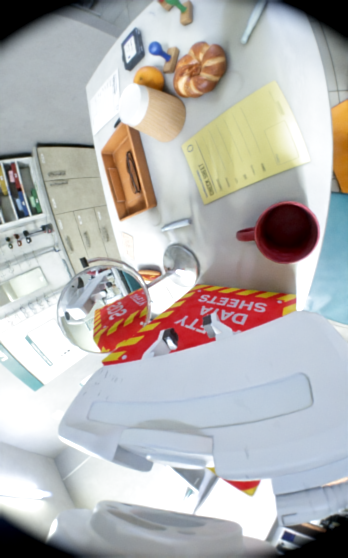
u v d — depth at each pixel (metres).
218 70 0.134
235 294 0.316
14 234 0.995
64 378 1.707
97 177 1.308
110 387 0.096
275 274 0.267
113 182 0.414
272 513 0.615
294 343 0.061
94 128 0.395
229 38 0.099
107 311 0.270
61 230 1.181
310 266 0.217
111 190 0.424
